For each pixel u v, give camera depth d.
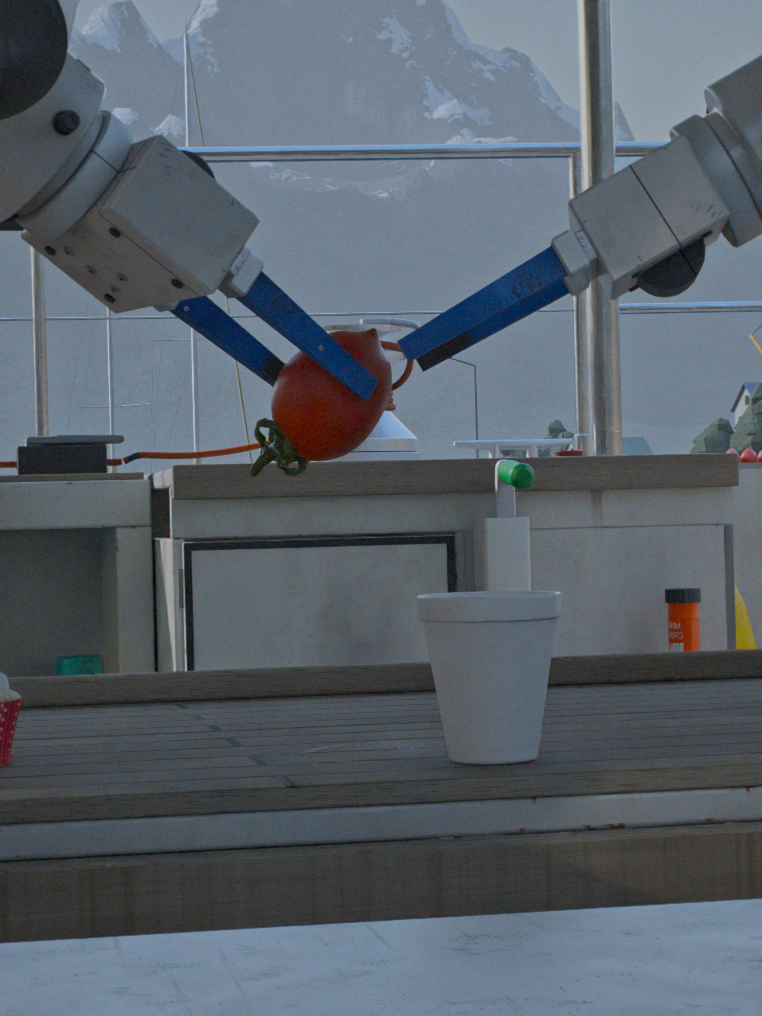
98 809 1.107
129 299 1.140
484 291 1.114
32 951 0.930
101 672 3.825
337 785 1.130
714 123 1.136
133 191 1.055
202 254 1.073
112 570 3.841
